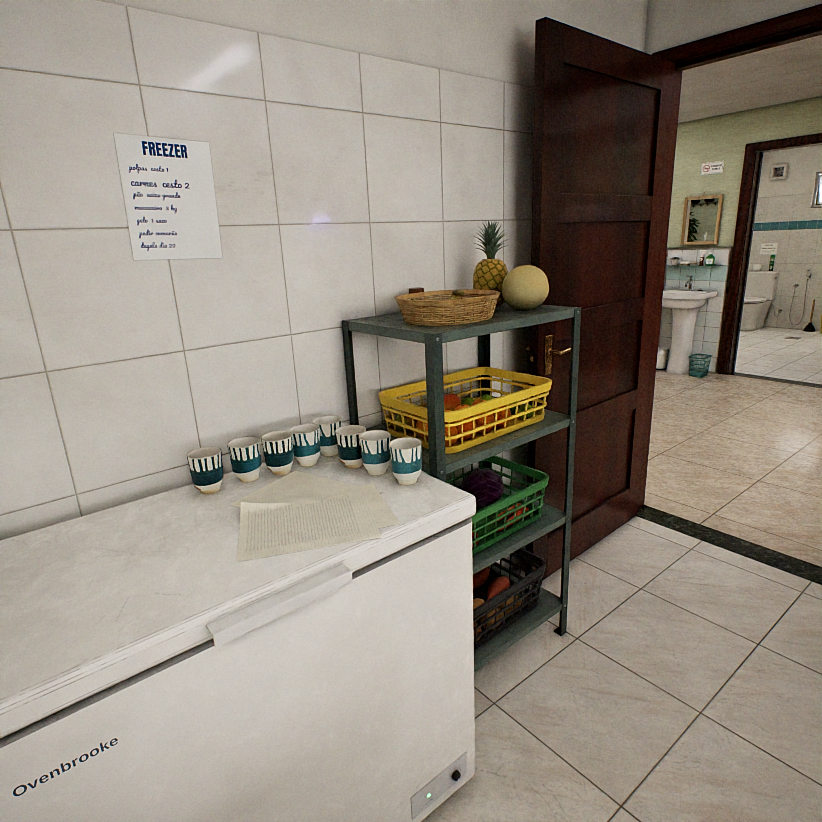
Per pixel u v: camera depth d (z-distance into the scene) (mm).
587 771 1545
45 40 1108
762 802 1441
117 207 1246
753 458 3560
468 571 1305
